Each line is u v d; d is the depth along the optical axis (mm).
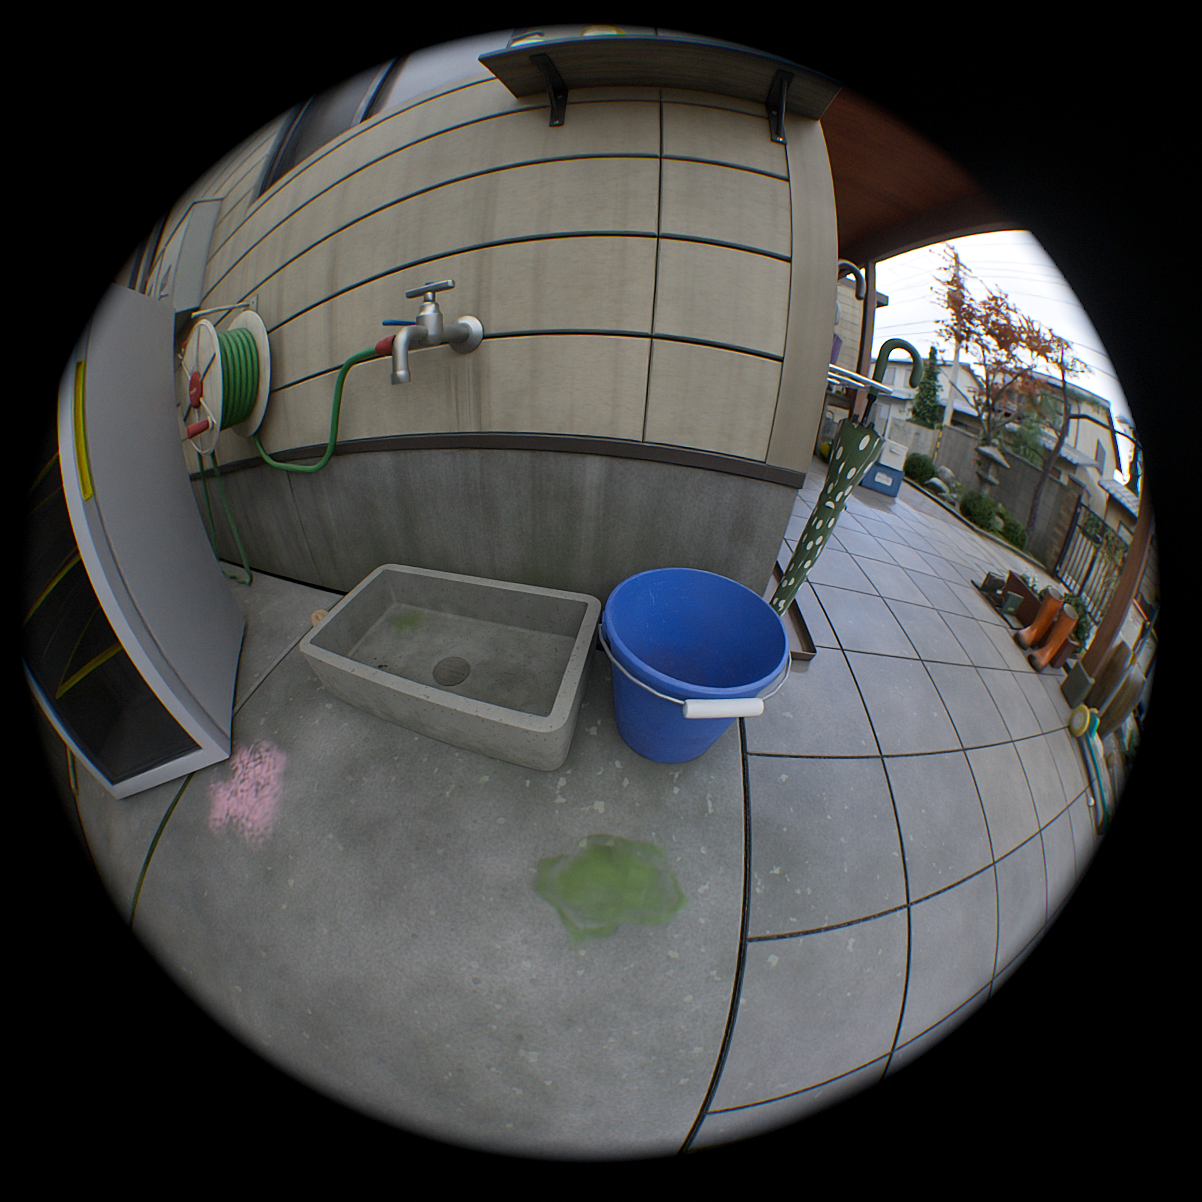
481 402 459
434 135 155
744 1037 128
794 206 195
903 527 1538
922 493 2804
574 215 274
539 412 456
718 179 200
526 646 628
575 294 348
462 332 373
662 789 449
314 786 379
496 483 535
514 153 201
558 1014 183
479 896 307
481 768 462
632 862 358
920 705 534
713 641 545
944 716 495
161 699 229
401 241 301
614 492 507
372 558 688
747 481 453
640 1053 131
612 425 449
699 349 364
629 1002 199
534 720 401
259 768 368
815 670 640
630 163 206
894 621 786
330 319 385
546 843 378
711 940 261
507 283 347
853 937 209
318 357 431
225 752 340
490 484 538
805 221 205
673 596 536
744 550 514
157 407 214
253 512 703
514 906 302
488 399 455
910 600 885
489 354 414
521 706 520
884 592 915
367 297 363
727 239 261
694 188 219
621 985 219
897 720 512
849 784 421
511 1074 95
